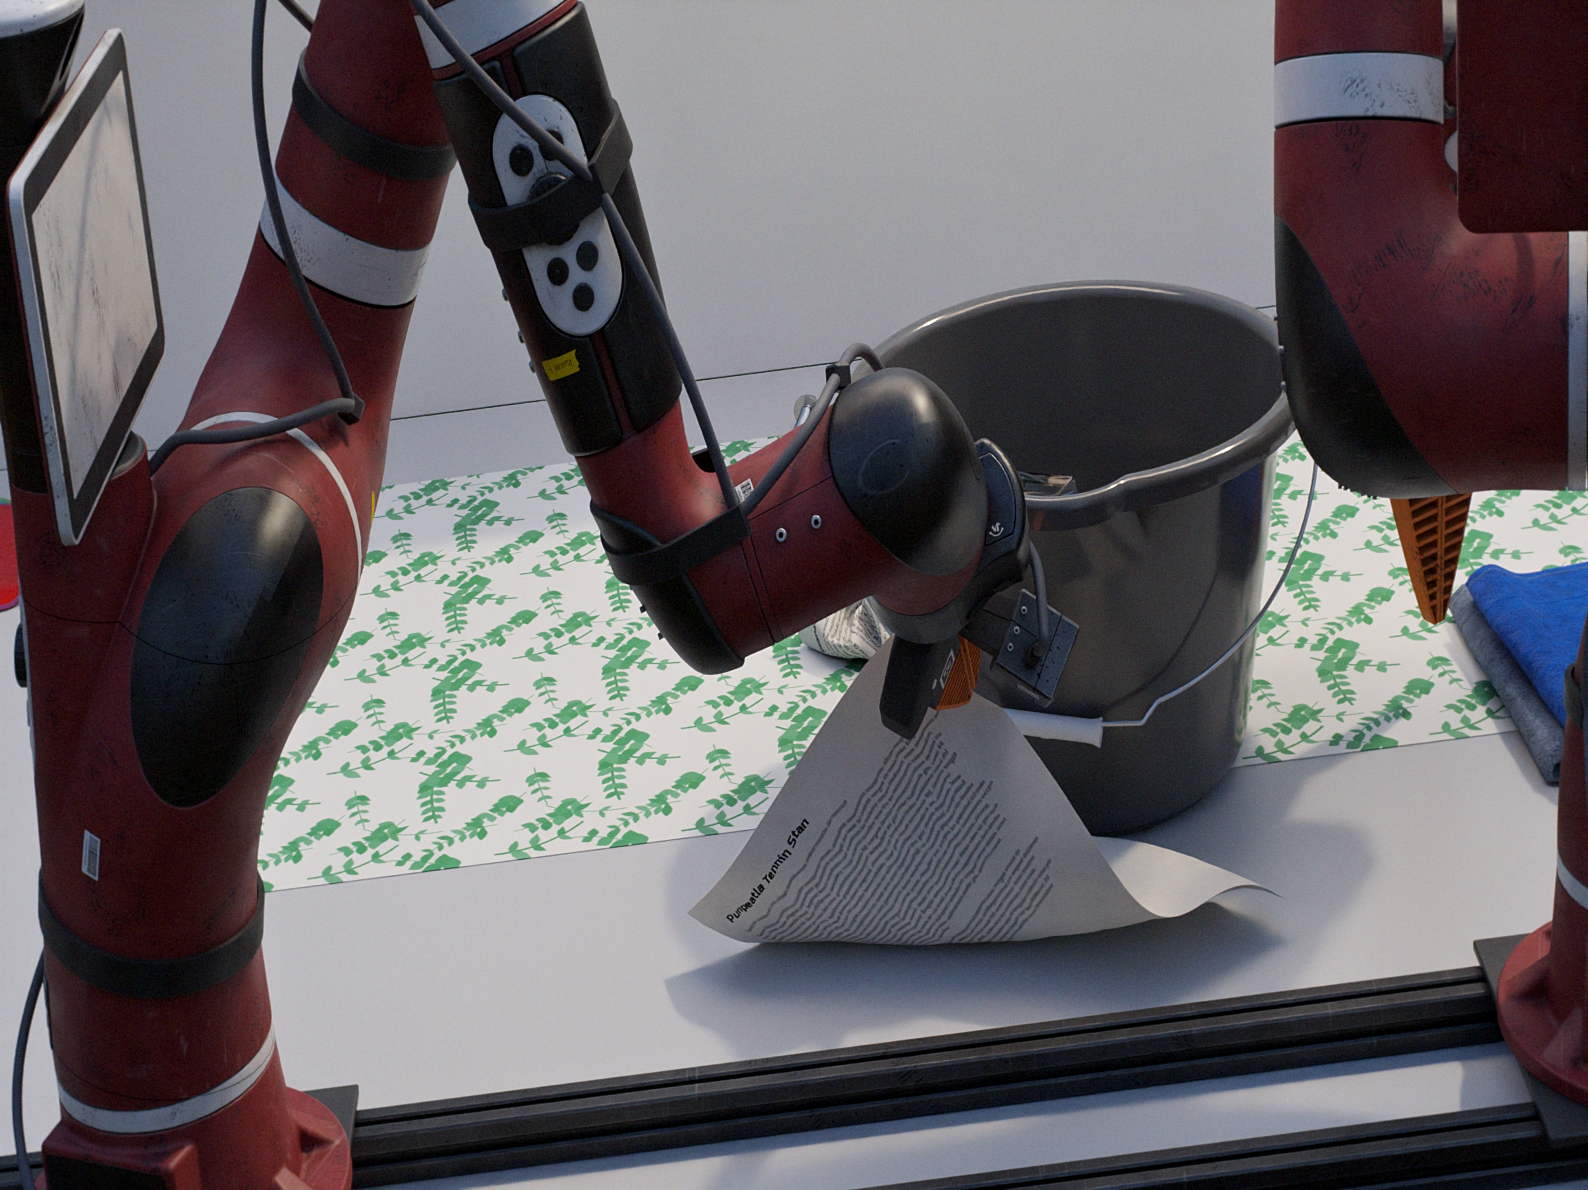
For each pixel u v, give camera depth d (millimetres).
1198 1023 2035
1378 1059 2041
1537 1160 1913
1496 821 2266
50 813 1851
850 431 1779
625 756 2481
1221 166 3054
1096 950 2182
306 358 1942
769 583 1783
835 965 2201
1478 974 2047
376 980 2249
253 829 1854
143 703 1794
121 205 1848
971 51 3010
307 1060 2173
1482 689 2424
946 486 1778
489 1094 2053
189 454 1851
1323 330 1923
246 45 2980
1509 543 2622
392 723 2568
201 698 1787
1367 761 2355
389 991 2235
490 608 2725
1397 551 2632
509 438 3030
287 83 2993
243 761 1815
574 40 1730
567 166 1710
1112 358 2451
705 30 2993
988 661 2244
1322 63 1924
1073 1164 1924
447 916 2311
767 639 1805
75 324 1734
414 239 1949
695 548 1770
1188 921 2200
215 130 3004
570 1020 2179
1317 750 2374
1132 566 2189
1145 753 2258
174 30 2973
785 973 2200
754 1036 2139
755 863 2171
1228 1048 2040
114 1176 1887
